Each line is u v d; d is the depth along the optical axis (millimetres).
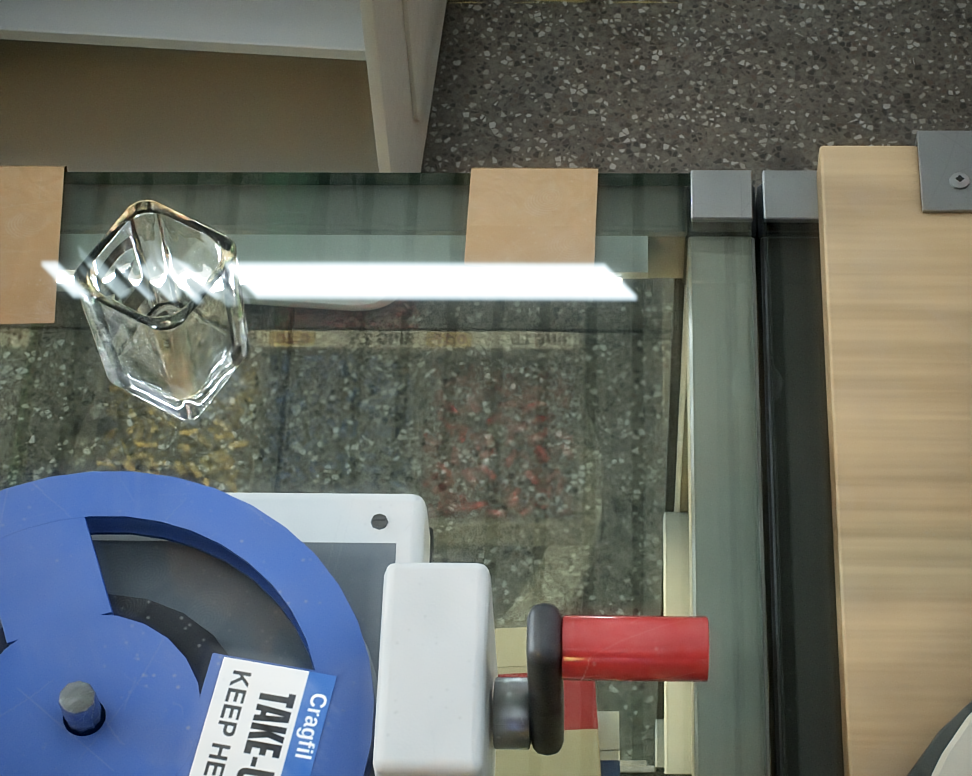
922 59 2256
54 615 838
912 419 921
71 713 804
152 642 831
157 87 2192
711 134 2220
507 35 2287
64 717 814
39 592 842
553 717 787
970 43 2264
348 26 1884
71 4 1904
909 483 907
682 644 758
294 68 2198
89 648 831
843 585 886
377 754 765
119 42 1892
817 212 993
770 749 915
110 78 2199
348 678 822
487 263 987
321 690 820
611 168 2204
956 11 2284
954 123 2217
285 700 818
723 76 2254
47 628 835
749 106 2235
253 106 2178
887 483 907
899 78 2246
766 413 958
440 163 2214
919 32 2272
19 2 1907
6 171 1017
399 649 782
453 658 780
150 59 2209
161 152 2155
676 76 2255
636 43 2277
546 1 2306
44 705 821
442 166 2212
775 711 893
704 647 758
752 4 2296
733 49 2269
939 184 973
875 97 2235
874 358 935
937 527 897
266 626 855
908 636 875
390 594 792
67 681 825
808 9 2291
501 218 997
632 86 2251
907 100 2232
